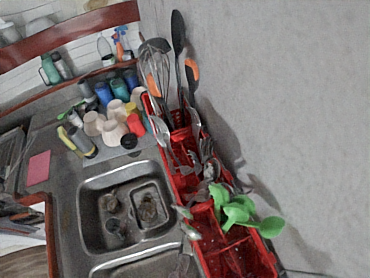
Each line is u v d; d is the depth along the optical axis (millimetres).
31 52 737
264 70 170
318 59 105
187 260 437
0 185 704
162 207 841
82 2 794
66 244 580
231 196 263
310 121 134
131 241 749
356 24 69
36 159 823
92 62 1172
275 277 221
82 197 738
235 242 294
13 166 748
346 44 78
